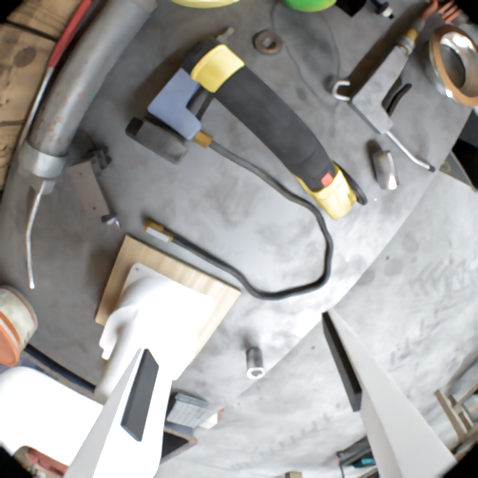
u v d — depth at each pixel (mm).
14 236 376
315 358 1640
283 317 435
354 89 313
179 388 499
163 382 268
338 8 268
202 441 2045
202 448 2108
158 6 250
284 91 316
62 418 158
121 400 61
